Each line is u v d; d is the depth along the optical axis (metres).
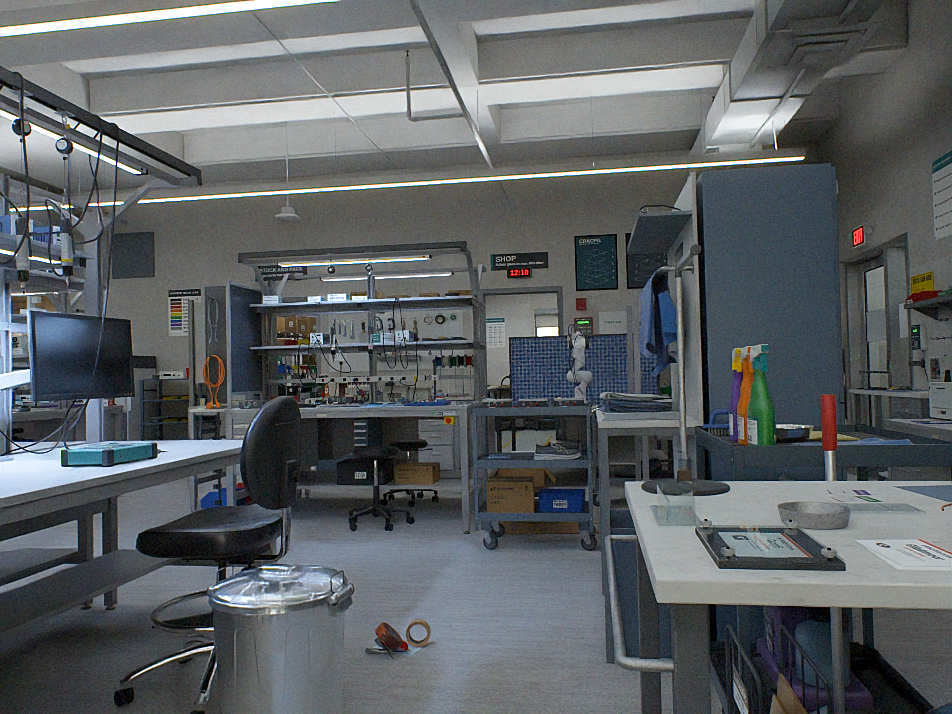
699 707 0.733
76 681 2.703
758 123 6.399
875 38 5.934
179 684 2.654
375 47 6.477
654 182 8.541
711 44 6.131
